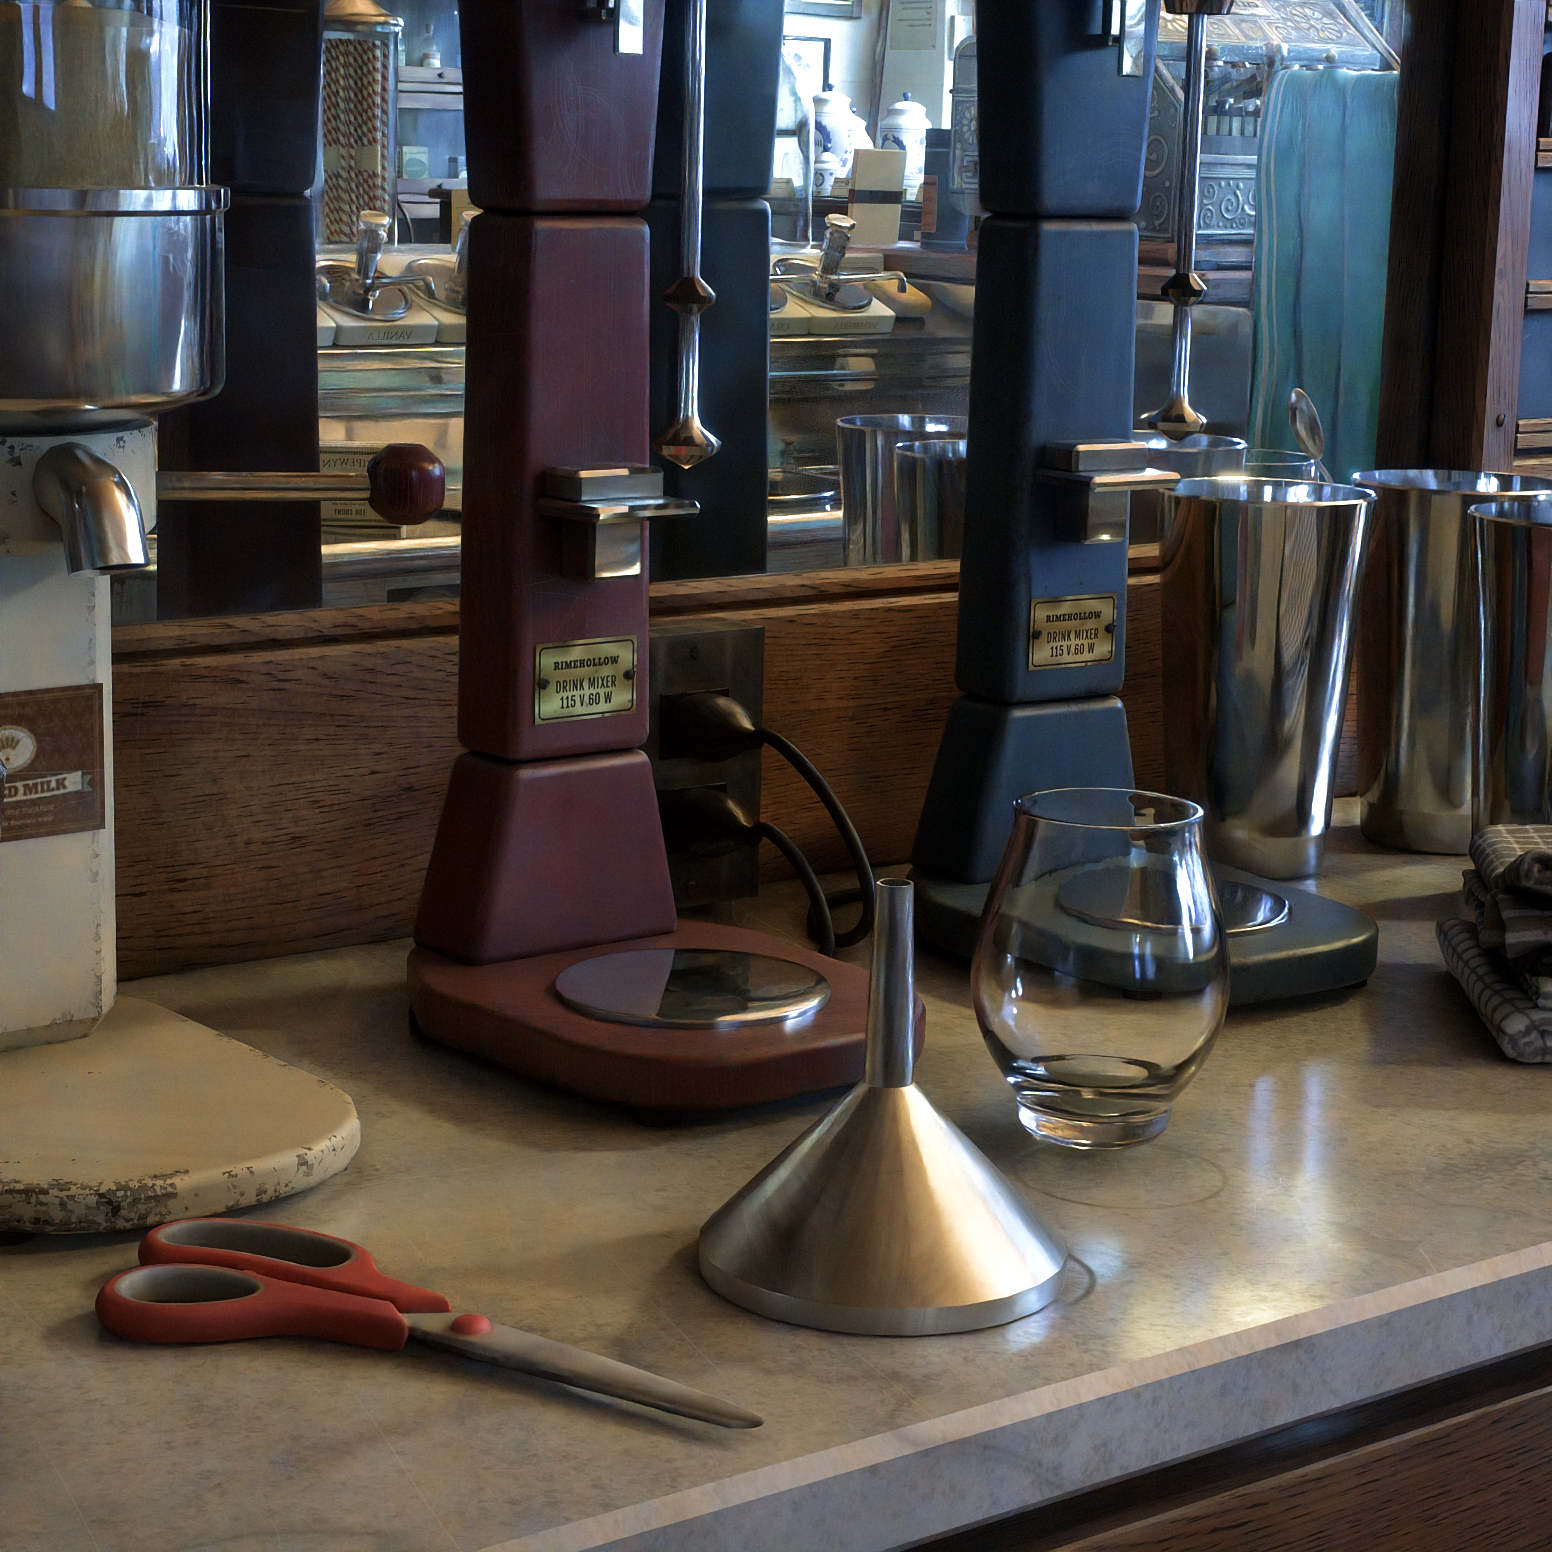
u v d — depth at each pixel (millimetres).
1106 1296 921
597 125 1132
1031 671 1307
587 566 1141
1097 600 1319
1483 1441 988
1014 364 1283
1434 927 1367
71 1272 918
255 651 1242
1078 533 1287
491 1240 954
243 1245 928
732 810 1313
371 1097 1090
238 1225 928
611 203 1142
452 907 1174
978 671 1317
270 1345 868
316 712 1256
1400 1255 961
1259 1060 1162
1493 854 1244
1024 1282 902
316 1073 1116
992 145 1281
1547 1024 1160
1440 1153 1060
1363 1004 1241
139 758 1212
